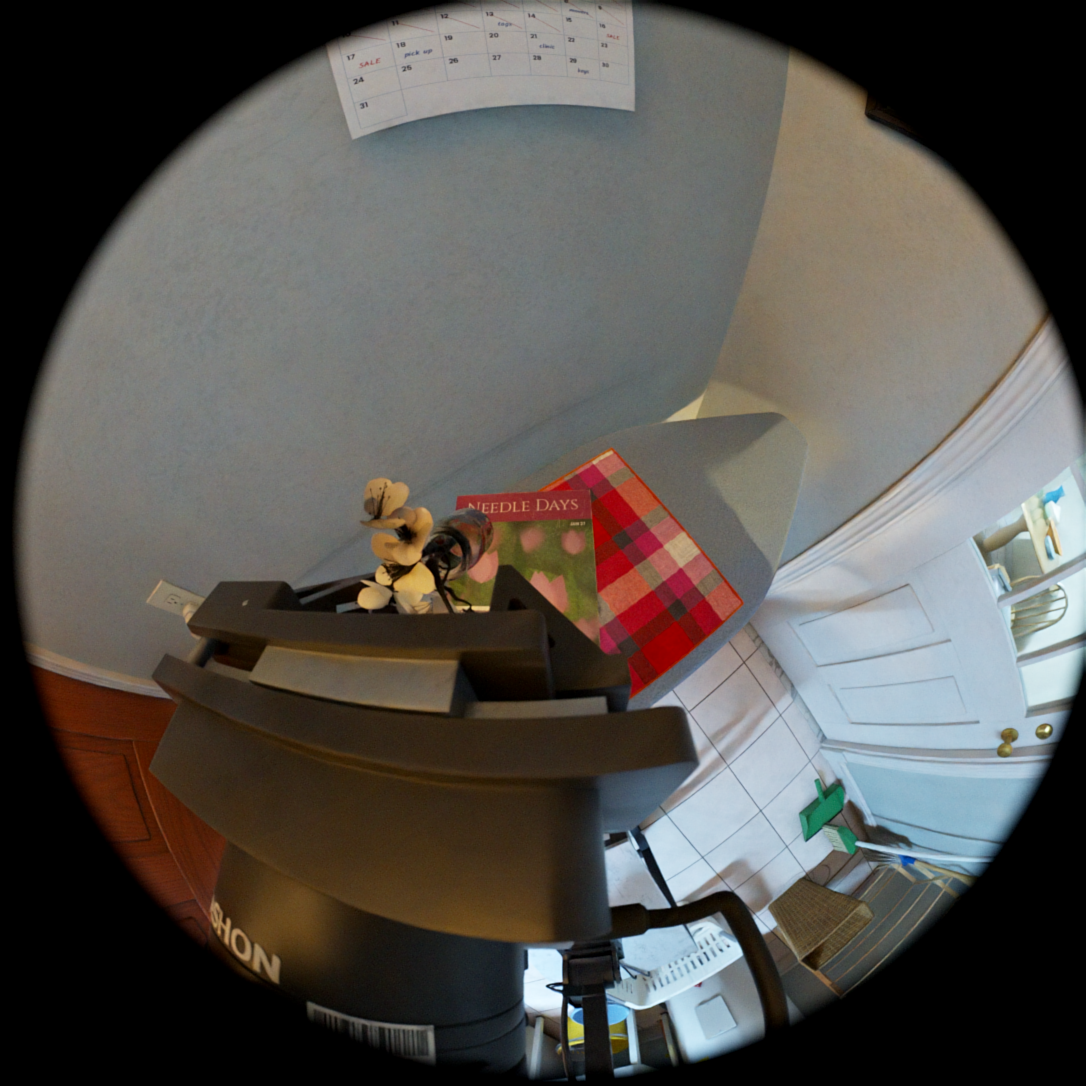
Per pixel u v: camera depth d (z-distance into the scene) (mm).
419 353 307
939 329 182
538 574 440
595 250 302
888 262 193
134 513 159
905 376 286
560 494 489
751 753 999
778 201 270
